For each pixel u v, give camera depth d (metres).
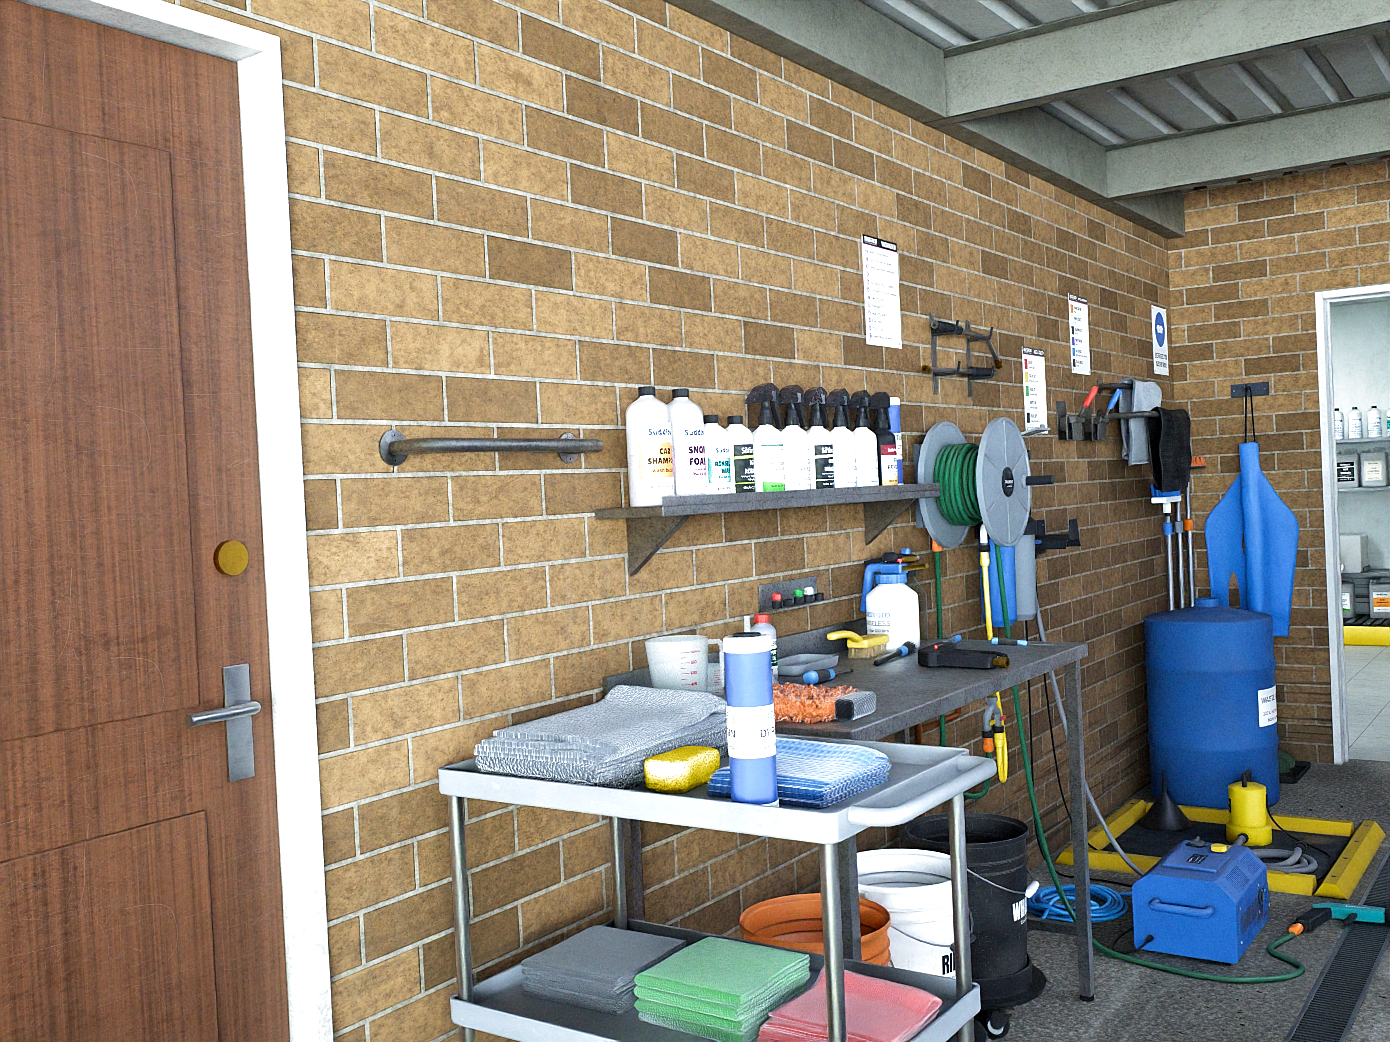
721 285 2.968
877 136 3.635
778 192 3.187
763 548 3.081
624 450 2.657
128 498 1.810
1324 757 5.747
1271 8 3.381
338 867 2.034
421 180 2.221
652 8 2.783
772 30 3.032
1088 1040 3.063
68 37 1.767
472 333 2.310
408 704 2.162
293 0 2.014
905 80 3.608
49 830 1.713
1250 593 5.744
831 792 1.852
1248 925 3.554
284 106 1.994
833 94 3.432
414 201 2.207
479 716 2.295
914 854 3.051
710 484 2.731
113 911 1.773
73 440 1.747
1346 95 4.626
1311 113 4.701
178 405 1.877
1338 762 5.716
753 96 3.106
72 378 1.749
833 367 3.387
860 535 3.480
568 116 2.544
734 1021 1.949
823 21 3.233
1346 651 9.104
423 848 2.179
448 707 2.235
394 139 2.174
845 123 3.482
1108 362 5.263
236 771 1.941
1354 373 9.892
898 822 1.706
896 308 3.694
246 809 1.959
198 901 1.879
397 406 2.162
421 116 2.226
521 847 2.373
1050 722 4.347
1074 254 4.964
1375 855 4.385
